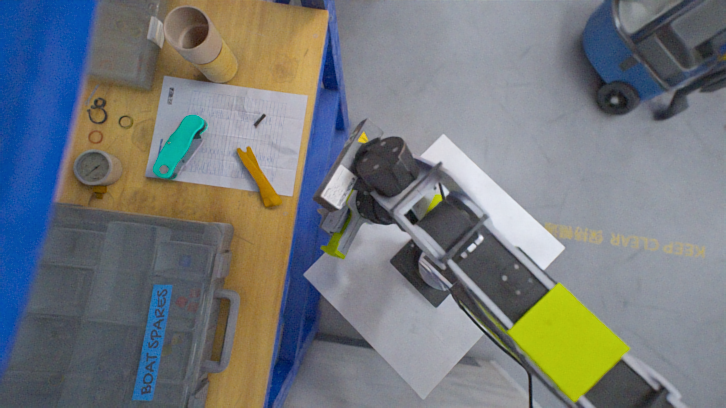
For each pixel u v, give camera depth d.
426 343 0.667
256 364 0.582
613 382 0.279
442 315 0.672
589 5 1.592
